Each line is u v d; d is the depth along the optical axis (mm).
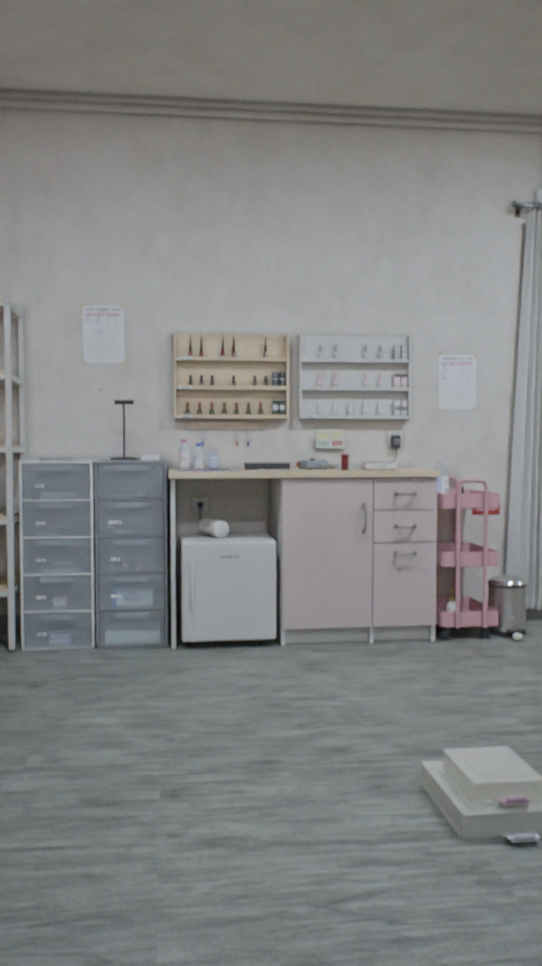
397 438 4629
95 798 2373
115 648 4127
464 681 3547
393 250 4621
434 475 4199
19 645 4190
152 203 4453
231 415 4490
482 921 1759
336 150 4559
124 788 2442
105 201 4423
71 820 2234
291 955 1642
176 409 4505
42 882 1917
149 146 4438
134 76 4137
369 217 4597
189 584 4076
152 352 4487
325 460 4627
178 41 3779
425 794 2399
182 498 4541
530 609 4766
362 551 4192
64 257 4410
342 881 1921
